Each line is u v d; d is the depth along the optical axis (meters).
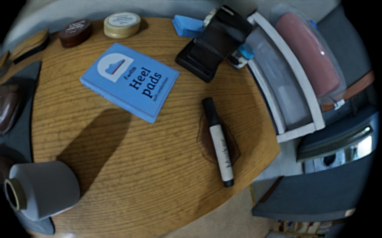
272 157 0.231
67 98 0.118
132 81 0.148
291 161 1.593
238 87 0.253
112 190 0.111
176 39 0.233
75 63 0.135
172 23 0.253
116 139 0.134
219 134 0.169
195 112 0.188
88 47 0.152
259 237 0.877
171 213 0.125
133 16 0.182
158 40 0.213
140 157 0.138
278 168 1.365
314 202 0.441
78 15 0.141
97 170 0.112
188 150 0.164
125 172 0.125
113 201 0.106
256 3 0.239
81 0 0.110
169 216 0.123
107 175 0.115
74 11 0.123
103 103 0.140
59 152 0.095
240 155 0.194
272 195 1.020
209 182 0.159
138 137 0.145
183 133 0.169
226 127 0.202
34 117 0.083
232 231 0.825
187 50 0.210
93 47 0.156
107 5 0.163
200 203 0.143
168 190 0.136
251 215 0.961
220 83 0.233
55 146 0.094
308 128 0.208
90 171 0.108
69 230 0.057
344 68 0.194
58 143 0.097
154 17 0.240
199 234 0.731
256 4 0.243
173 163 0.151
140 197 0.121
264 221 0.989
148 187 0.129
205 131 0.183
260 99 0.278
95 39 0.161
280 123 0.292
